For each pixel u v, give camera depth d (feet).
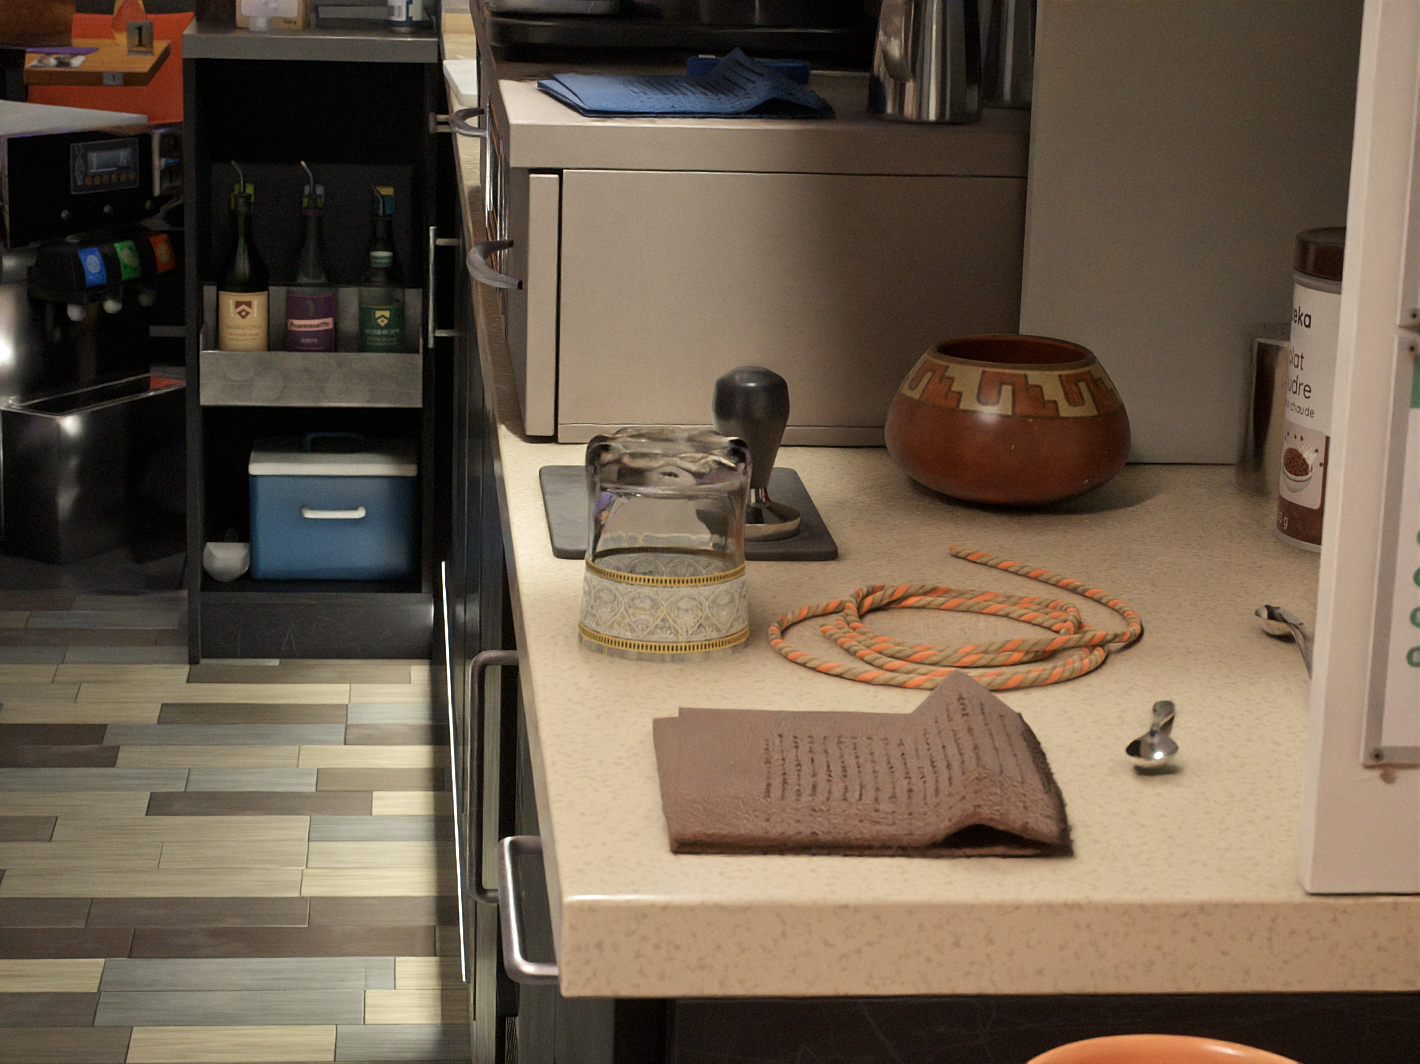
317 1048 11.812
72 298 18.388
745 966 3.871
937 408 5.785
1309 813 3.913
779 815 4.075
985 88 6.626
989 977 3.904
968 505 5.910
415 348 16.648
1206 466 6.301
